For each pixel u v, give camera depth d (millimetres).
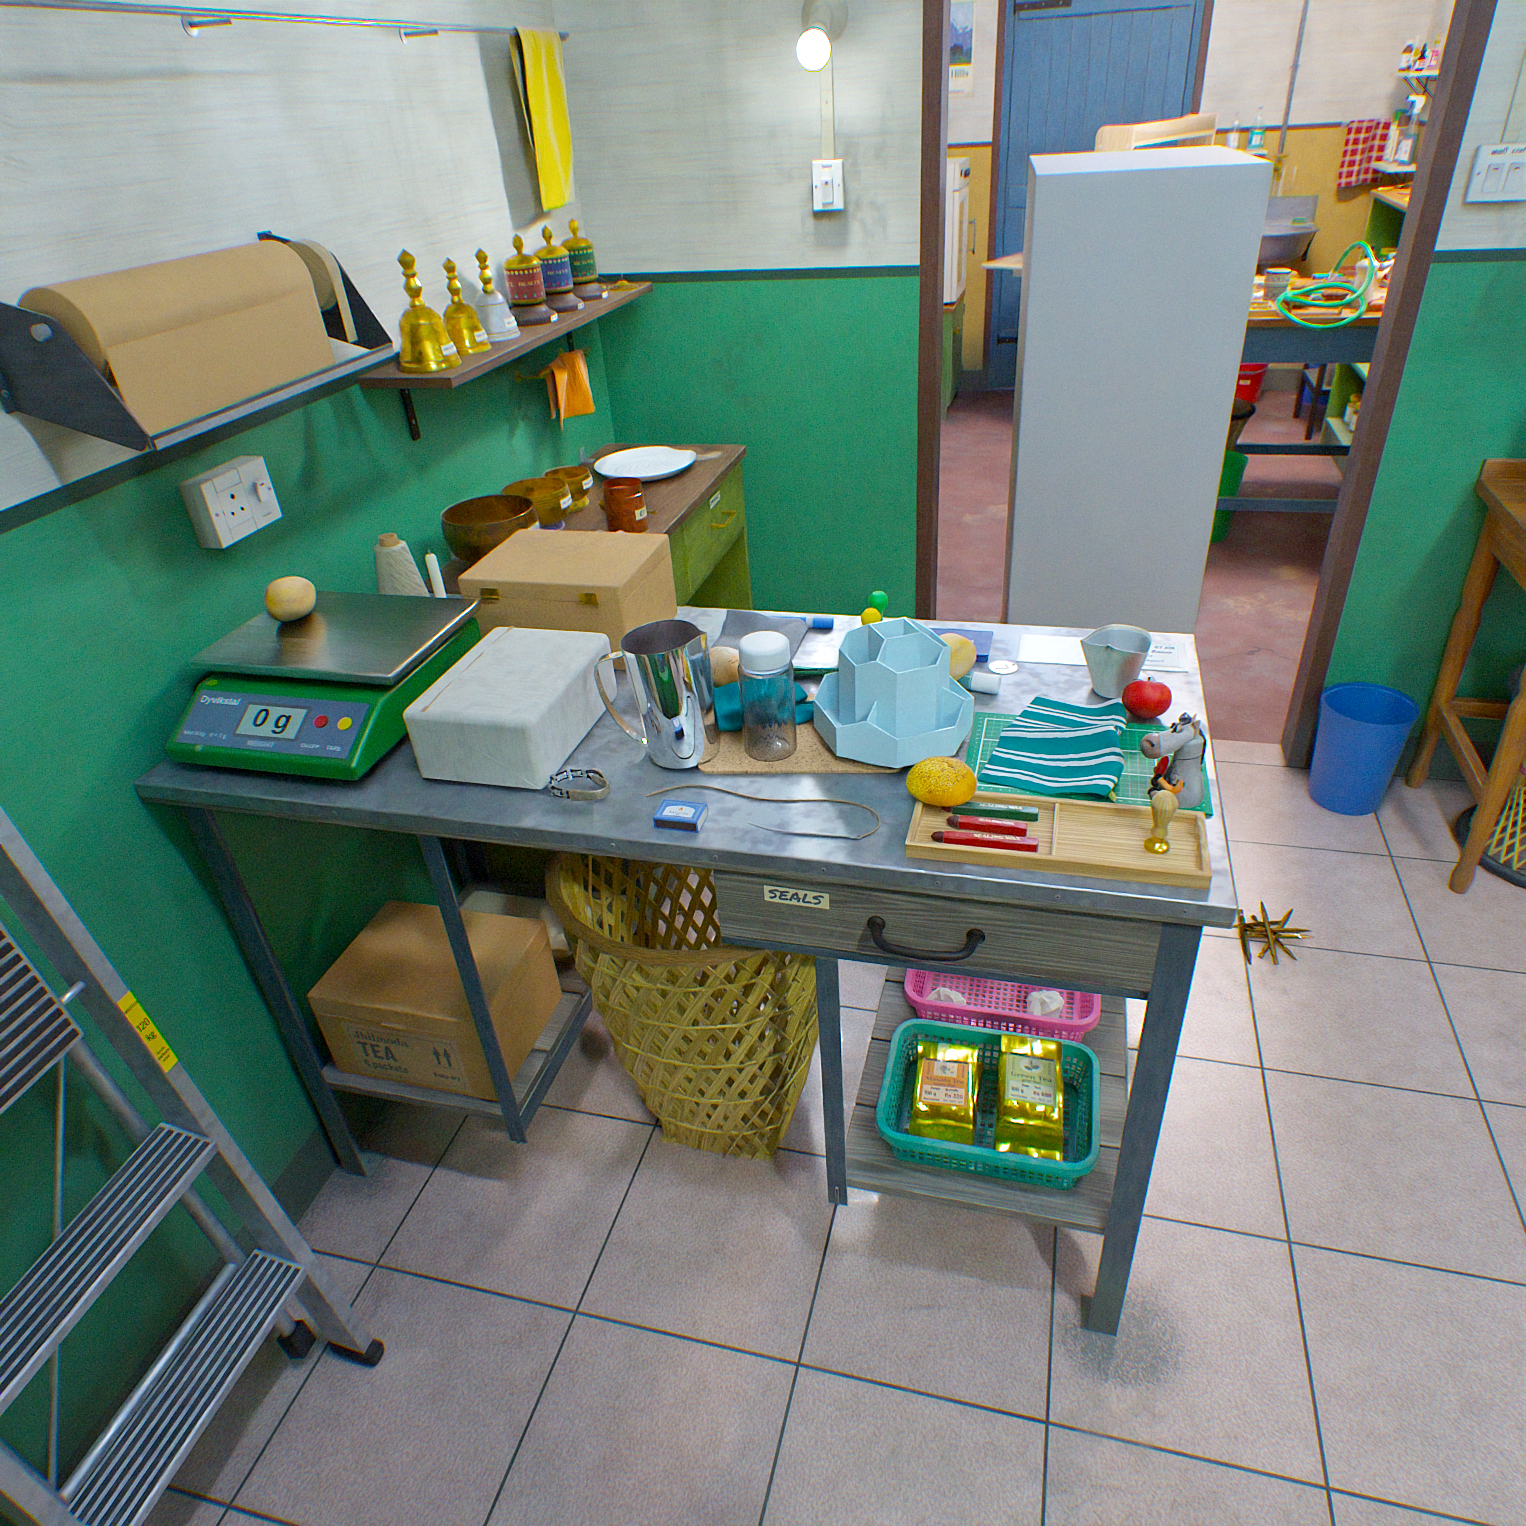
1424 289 2027
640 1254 1622
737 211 2262
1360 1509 1282
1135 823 1111
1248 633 3250
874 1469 1351
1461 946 2070
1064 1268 1562
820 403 2440
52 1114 1250
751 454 2549
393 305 1733
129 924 1333
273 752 1277
